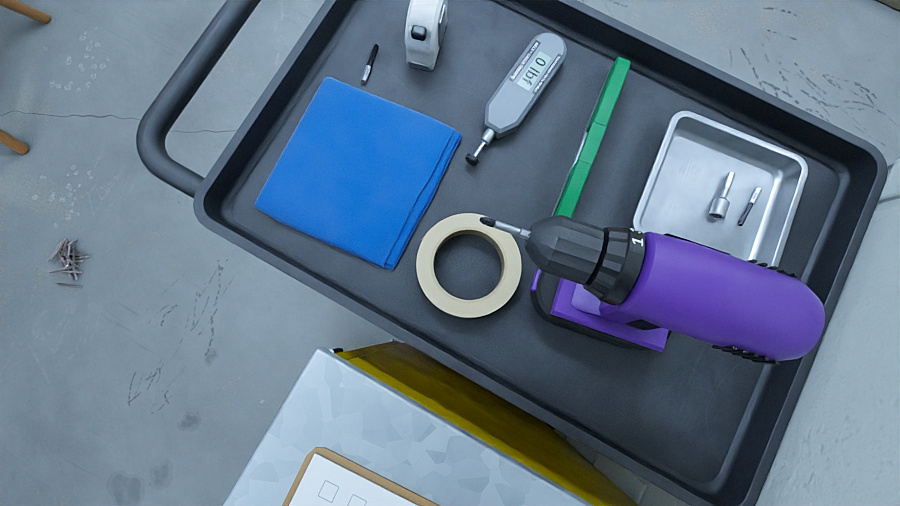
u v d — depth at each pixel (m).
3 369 1.297
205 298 1.334
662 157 0.518
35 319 1.321
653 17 1.498
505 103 0.536
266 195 0.528
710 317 0.295
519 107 0.535
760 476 0.455
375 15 0.582
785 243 0.532
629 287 0.301
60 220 1.372
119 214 1.376
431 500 0.409
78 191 1.388
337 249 0.529
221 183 0.520
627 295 0.310
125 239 1.363
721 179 0.541
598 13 0.544
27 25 1.485
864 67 1.470
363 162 0.534
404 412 0.422
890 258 0.481
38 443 1.263
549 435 0.925
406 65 0.570
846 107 1.446
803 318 0.289
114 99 1.441
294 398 0.423
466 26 0.579
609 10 1.502
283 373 1.298
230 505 0.407
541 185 0.543
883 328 0.447
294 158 0.535
